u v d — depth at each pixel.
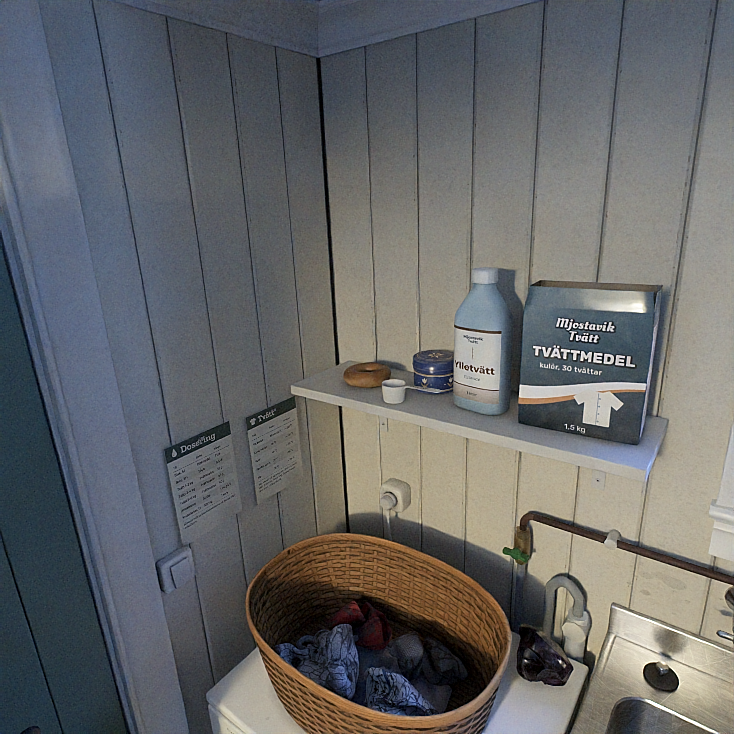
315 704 0.836
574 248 0.899
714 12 0.710
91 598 0.871
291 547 1.129
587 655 1.113
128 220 0.823
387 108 1.036
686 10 0.724
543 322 0.815
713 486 0.873
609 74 0.799
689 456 0.882
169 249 0.889
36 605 0.799
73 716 0.878
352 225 1.167
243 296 1.035
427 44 0.953
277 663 0.861
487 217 0.976
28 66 0.671
